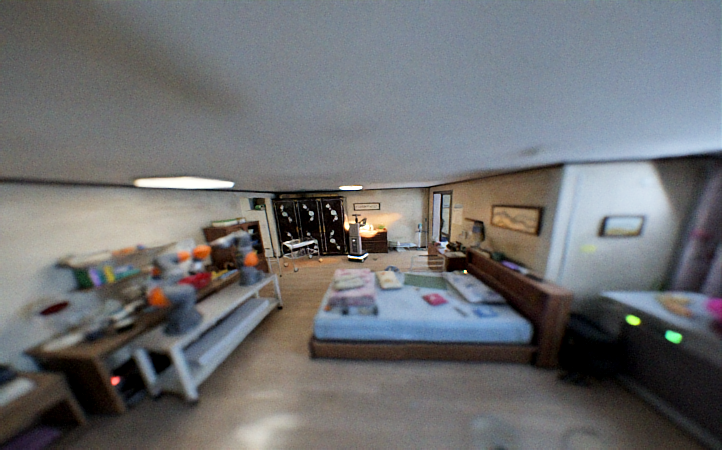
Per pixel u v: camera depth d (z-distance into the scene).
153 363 1.572
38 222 1.216
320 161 0.980
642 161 1.282
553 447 0.992
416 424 1.115
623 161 1.286
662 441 0.999
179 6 0.145
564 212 1.412
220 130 0.507
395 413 1.176
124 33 0.212
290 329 1.976
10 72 0.265
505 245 1.998
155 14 0.151
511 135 0.655
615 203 1.370
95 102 0.348
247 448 1.036
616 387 1.278
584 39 0.193
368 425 1.119
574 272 1.516
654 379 1.130
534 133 0.642
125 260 1.632
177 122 0.447
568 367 1.435
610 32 0.185
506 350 1.465
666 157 1.250
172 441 1.080
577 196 1.371
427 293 1.890
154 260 1.369
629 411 1.138
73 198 1.364
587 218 1.409
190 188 2.232
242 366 1.554
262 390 1.351
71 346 1.172
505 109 0.446
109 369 1.501
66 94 0.321
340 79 0.243
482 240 2.218
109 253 1.439
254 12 0.152
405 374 1.429
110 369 1.507
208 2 0.143
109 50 0.234
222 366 1.561
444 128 0.559
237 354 1.678
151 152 0.692
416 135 0.614
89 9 0.185
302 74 0.230
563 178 1.364
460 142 0.719
